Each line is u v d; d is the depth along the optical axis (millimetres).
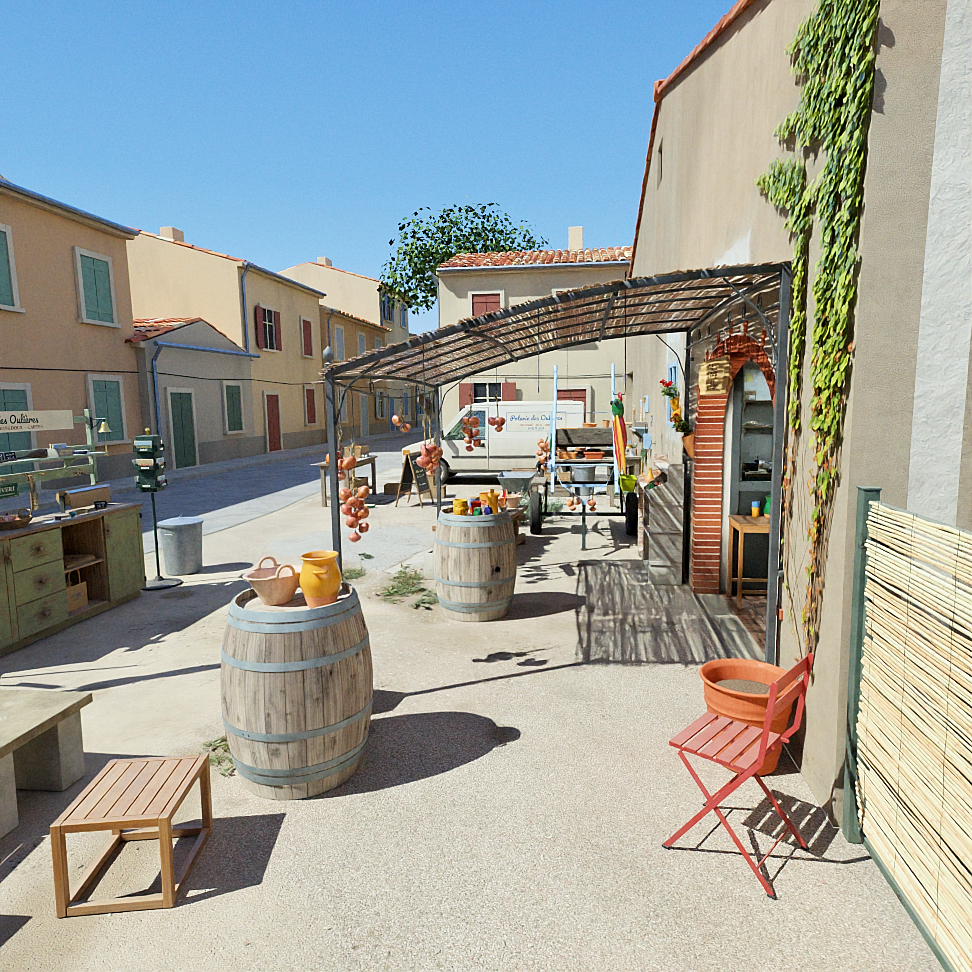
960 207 2595
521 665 4756
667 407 8330
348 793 3244
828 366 2933
